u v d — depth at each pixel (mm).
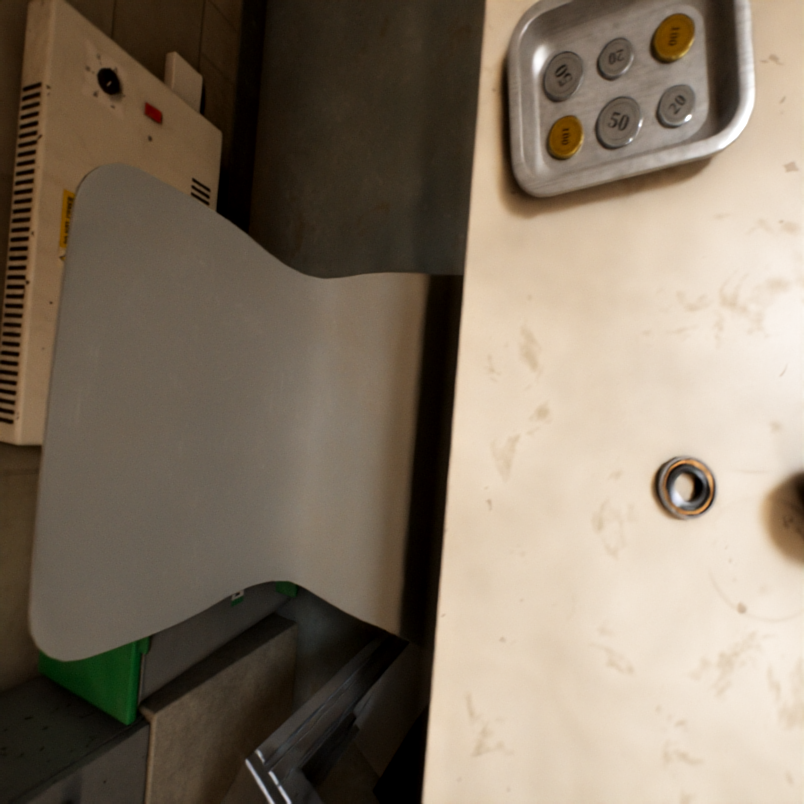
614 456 291
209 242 560
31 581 444
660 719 275
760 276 263
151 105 964
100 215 457
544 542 307
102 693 812
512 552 315
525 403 315
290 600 1278
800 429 253
